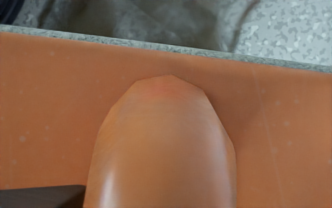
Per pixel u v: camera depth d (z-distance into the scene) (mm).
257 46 288
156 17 307
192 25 301
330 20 279
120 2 315
